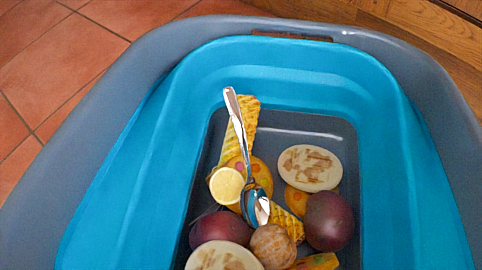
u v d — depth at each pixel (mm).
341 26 475
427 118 404
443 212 314
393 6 510
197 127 498
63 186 270
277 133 575
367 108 492
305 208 482
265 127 577
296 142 565
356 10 624
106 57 705
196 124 496
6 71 700
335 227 407
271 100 536
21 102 635
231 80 525
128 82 385
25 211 219
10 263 184
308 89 517
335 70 499
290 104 535
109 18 796
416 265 291
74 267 265
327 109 530
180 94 443
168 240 399
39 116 611
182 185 444
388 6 517
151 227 373
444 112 359
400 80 461
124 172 348
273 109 550
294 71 510
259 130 578
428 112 403
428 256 290
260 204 448
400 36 599
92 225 300
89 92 324
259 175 464
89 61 700
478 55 459
